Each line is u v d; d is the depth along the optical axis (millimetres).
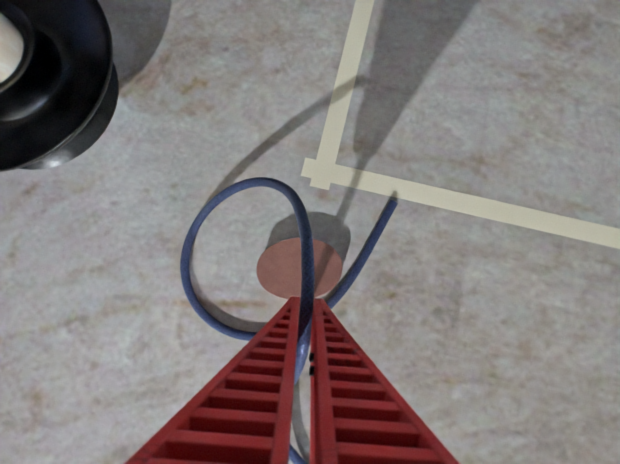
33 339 258
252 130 279
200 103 282
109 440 248
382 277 262
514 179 271
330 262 250
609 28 288
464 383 251
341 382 108
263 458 80
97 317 260
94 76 252
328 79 284
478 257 263
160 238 268
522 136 276
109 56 247
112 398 252
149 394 252
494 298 259
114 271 265
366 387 107
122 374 254
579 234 264
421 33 289
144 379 254
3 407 252
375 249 265
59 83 255
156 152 277
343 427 89
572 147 274
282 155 276
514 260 262
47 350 257
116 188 274
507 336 255
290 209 270
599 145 274
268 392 100
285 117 280
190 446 80
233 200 271
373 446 83
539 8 291
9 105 243
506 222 266
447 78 283
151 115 282
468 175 272
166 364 255
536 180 271
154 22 293
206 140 278
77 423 250
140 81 286
